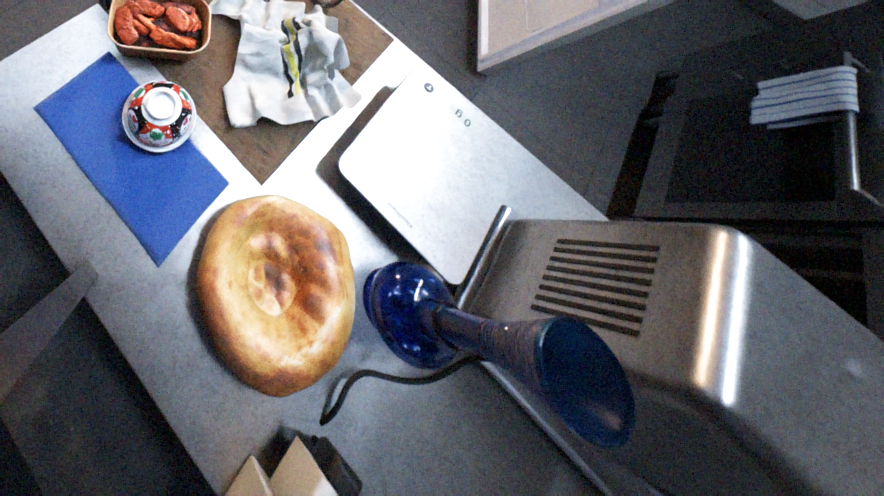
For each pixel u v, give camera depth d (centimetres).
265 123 57.8
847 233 98.9
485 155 55.7
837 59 132.4
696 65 177.4
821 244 100.2
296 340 41.8
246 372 39.8
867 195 96.5
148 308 44.3
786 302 29.7
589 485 42.7
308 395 42.7
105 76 57.2
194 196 50.8
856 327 29.6
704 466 28.9
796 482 24.3
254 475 36.8
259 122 57.8
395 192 50.9
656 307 31.9
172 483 42.2
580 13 131.7
